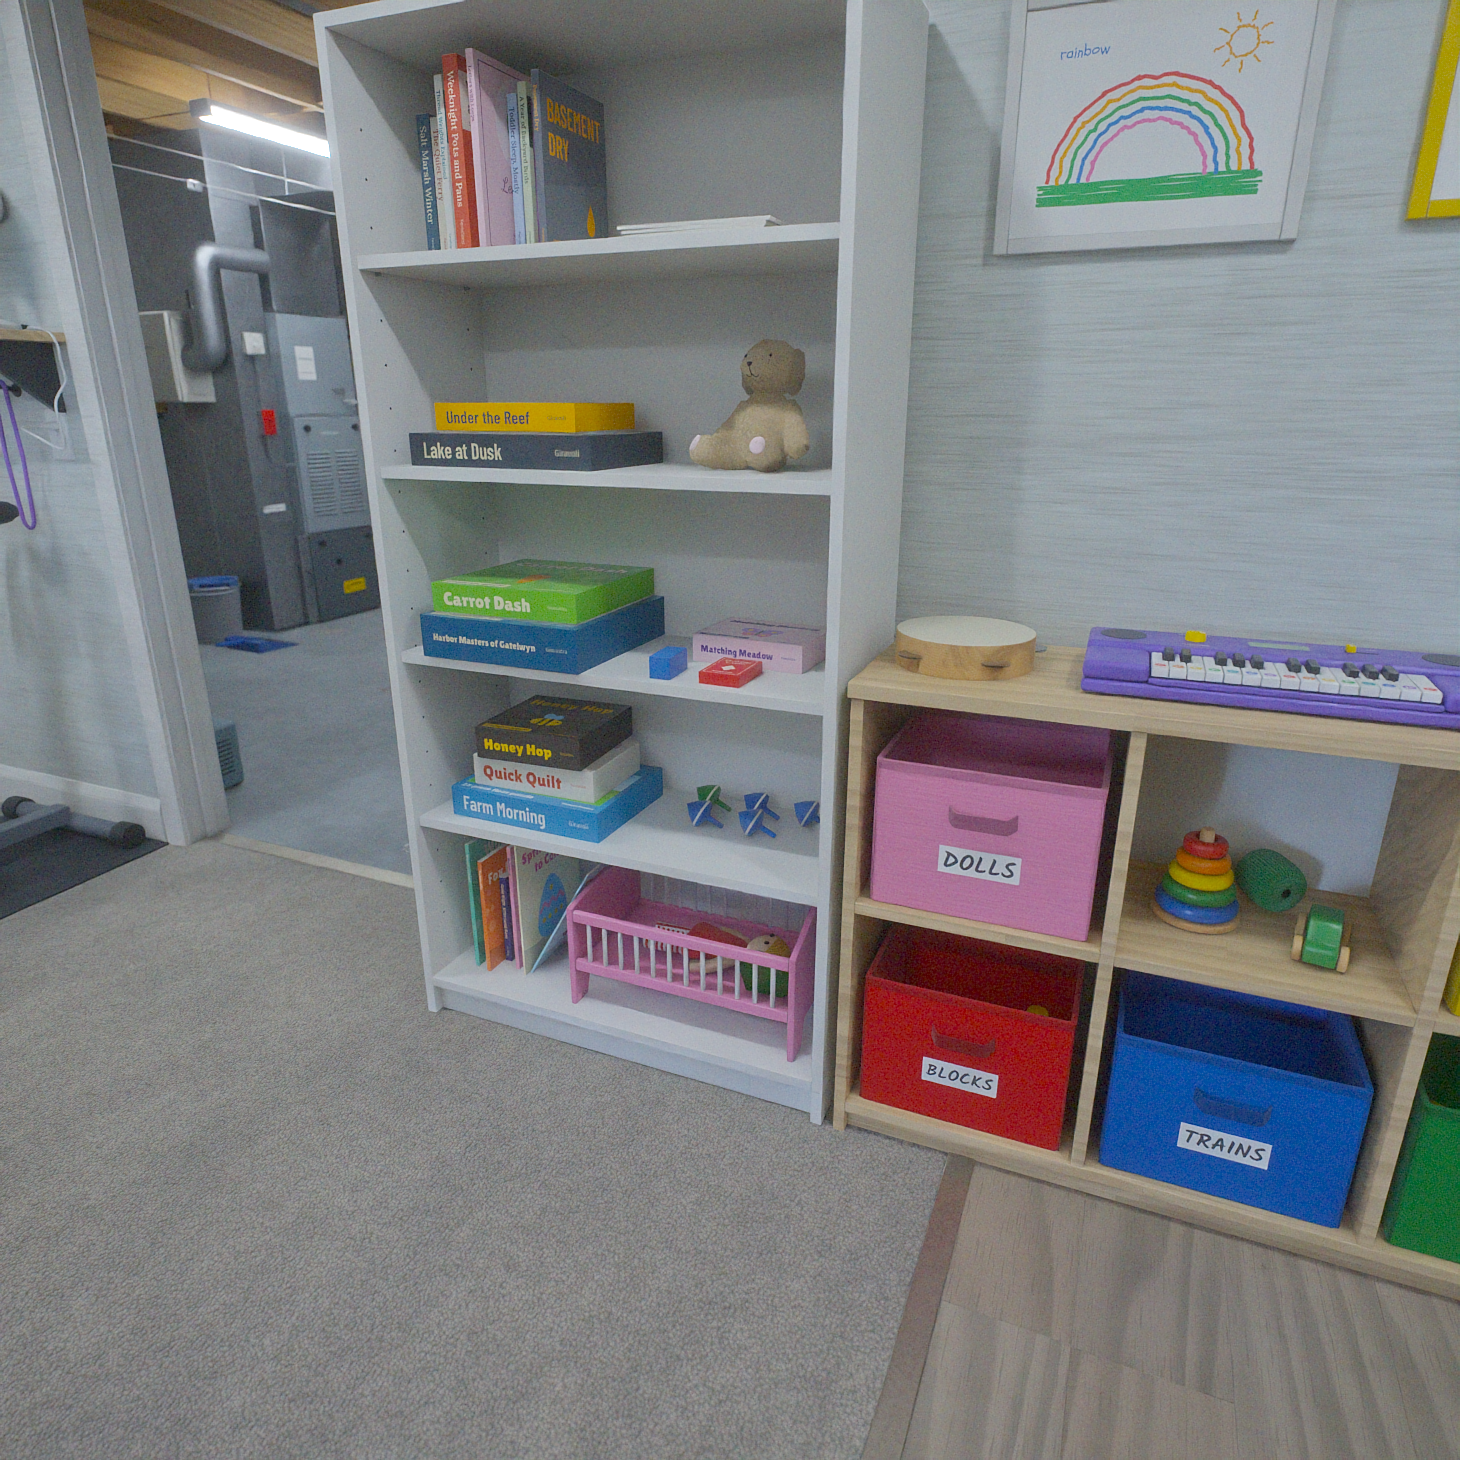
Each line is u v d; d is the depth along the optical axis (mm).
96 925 2123
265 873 2357
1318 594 1345
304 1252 1309
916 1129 1470
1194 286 1296
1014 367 1412
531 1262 1294
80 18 2016
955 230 1389
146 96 3998
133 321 2199
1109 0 1230
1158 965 1248
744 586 1645
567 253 1289
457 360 1648
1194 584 1403
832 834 1382
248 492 4579
